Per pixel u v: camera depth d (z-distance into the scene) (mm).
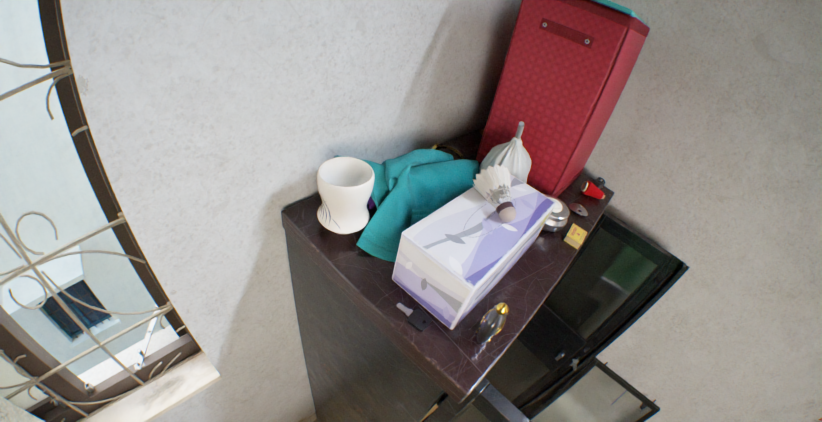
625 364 1061
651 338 951
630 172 840
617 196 896
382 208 548
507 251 439
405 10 522
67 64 265
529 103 645
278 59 418
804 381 506
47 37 259
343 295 529
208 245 506
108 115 287
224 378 746
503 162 613
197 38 320
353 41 490
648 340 962
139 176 357
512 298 506
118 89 282
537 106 635
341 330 610
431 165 634
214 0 307
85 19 211
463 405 471
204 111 382
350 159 533
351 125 601
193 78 346
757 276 624
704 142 653
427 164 636
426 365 422
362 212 530
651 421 1032
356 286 481
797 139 449
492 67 841
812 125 404
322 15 422
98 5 214
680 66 628
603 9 457
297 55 435
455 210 487
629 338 1018
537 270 560
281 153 520
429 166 629
